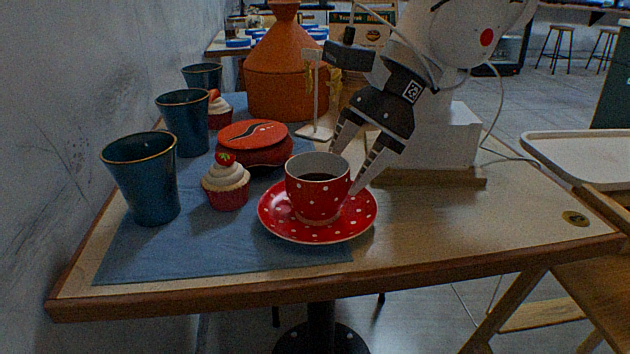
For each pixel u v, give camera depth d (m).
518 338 1.106
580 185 0.533
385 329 1.169
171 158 0.432
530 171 0.570
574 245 0.410
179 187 0.546
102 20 0.568
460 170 0.546
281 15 0.720
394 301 1.271
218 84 0.808
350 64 0.359
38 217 0.373
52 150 0.411
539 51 4.505
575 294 0.573
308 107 0.760
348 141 0.477
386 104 0.407
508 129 2.629
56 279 0.395
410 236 0.437
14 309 0.316
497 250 0.409
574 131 0.694
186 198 0.519
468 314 1.207
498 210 0.478
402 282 0.392
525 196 0.506
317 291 0.380
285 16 0.722
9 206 0.326
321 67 0.735
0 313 0.296
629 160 0.605
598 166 0.587
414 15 0.379
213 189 0.466
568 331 1.110
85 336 0.442
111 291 0.366
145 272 0.389
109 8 0.598
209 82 0.783
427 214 0.475
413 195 0.516
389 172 0.545
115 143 0.449
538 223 0.450
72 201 0.450
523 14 0.425
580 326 1.122
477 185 0.531
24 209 0.350
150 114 0.808
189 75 0.766
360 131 0.723
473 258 0.400
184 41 1.224
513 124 2.717
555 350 1.054
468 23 0.324
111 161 0.396
